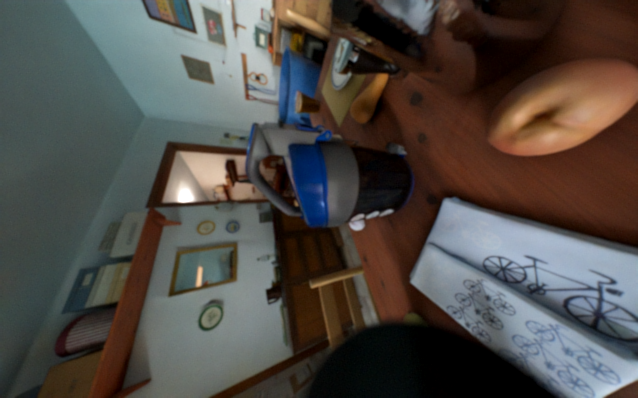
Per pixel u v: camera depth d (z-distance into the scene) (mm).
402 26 126
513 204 185
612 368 129
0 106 980
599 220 139
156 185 1855
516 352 180
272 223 2119
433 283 263
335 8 113
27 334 1036
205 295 1497
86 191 1446
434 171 265
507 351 186
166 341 1267
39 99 1162
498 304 193
